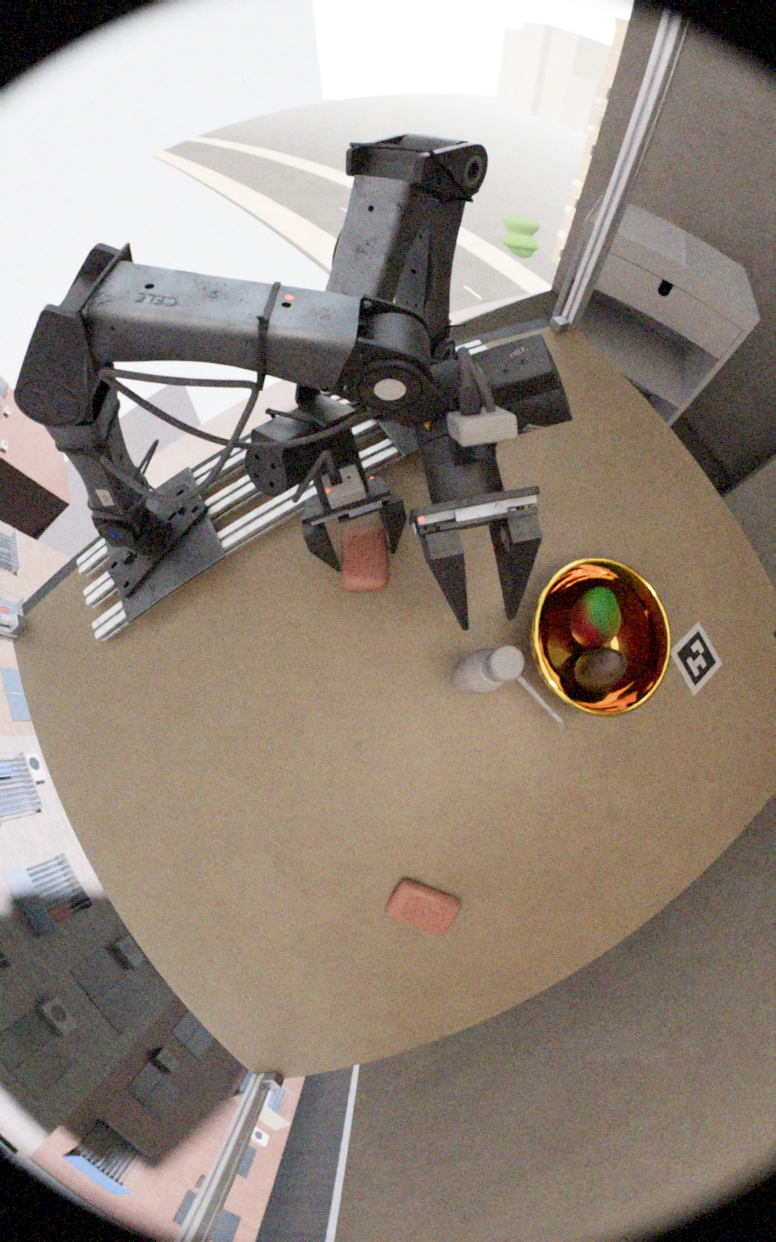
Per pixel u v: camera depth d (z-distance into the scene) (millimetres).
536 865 484
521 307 1635
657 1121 187
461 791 507
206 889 474
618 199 336
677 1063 289
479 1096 432
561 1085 380
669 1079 264
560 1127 273
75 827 484
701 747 510
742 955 423
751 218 524
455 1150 291
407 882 465
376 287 273
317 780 510
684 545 573
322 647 544
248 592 560
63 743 513
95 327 146
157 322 159
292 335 191
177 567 530
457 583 319
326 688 534
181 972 438
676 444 614
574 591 535
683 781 501
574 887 474
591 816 496
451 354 475
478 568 564
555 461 600
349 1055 409
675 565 566
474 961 453
